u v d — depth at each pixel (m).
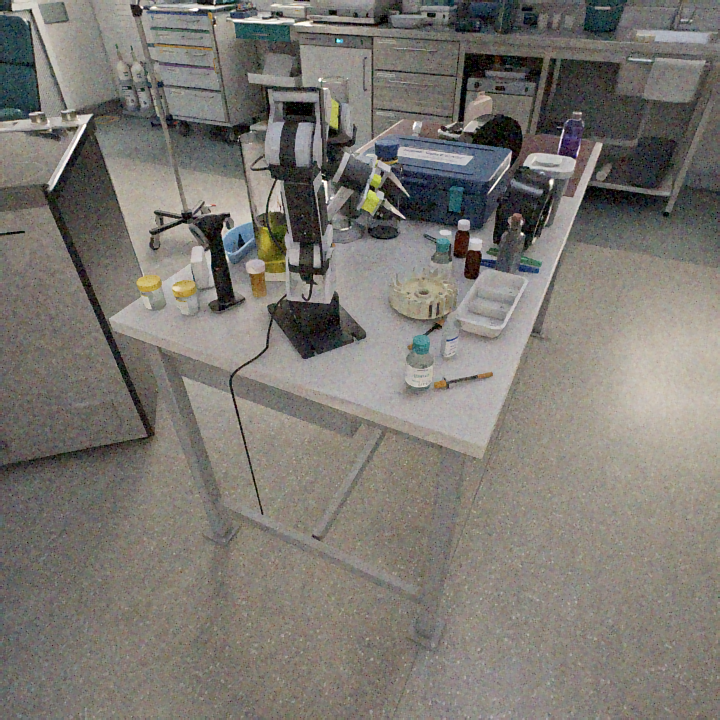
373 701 1.175
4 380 1.476
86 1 4.670
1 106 2.493
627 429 1.799
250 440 1.787
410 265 1.123
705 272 2.605
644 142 3.090
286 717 1.154
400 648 1.261
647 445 1.742
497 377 0.838
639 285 2.520
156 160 4.035
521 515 1.542
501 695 1.180
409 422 0.767
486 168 1.230
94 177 1.589
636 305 2.388
